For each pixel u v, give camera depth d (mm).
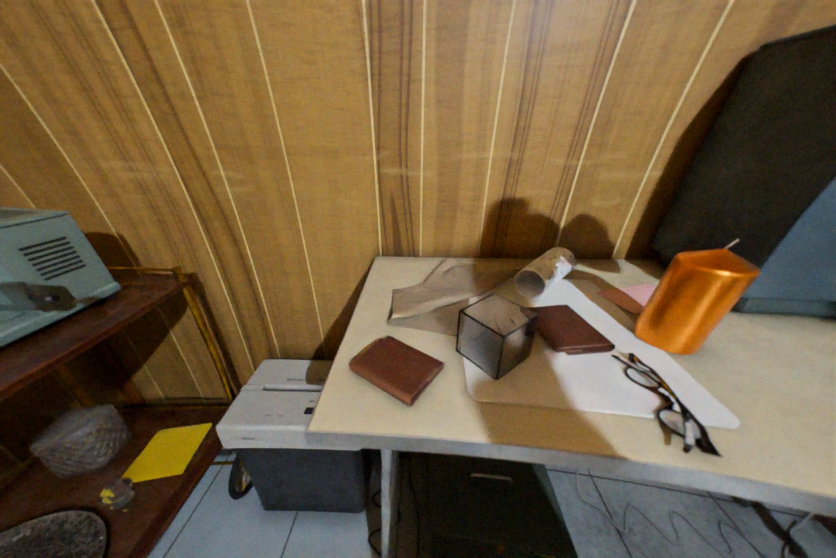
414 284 659
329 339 950
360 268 817
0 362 516
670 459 340
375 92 620
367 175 696
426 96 616
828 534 986
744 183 540
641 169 658
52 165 750
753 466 342
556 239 739
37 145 732
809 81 488
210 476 1060
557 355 461
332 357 987
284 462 833
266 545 901
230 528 940
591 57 578
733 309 572
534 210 709
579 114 617
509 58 582
